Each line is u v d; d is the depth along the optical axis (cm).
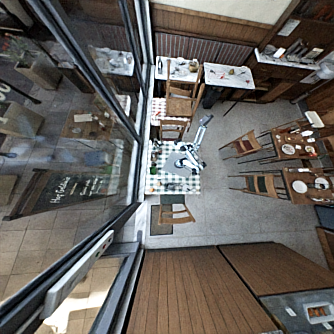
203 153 198.4
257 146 118.3
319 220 187.0
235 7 125.0
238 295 88.7
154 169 104.0
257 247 148.8
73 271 32.4
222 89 183.2
